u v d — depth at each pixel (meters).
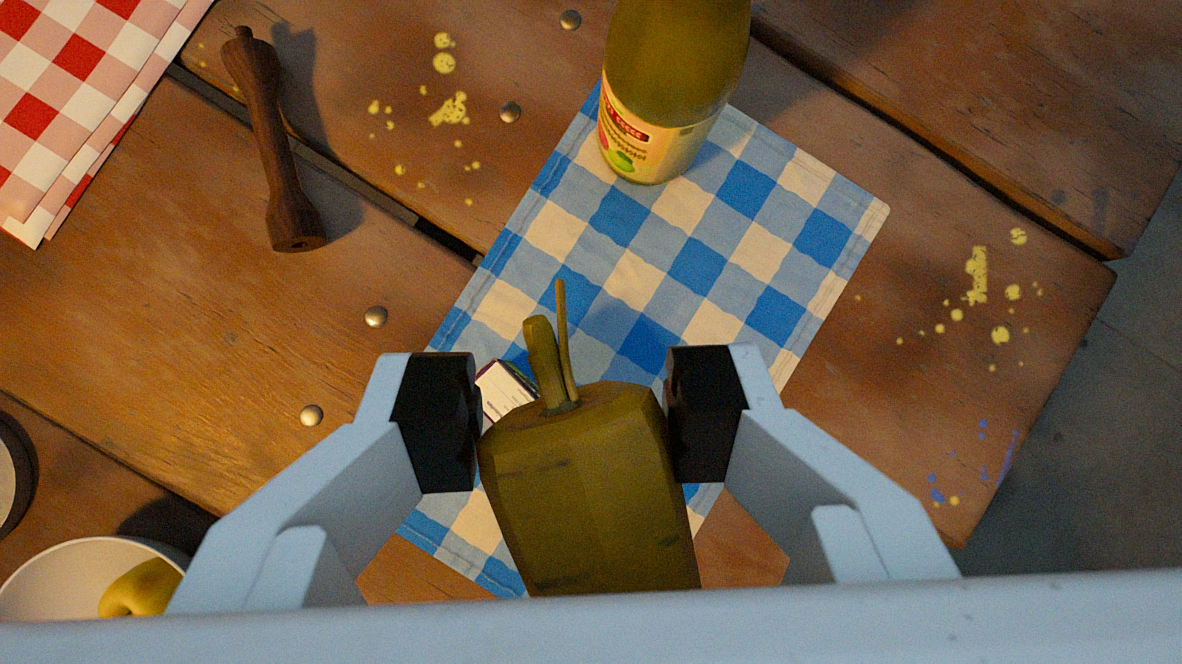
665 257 0.381
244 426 0.365
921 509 0.066
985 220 0.394
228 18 0.375
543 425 0.082
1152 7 0.406
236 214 0.370
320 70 0.376
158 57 0.369
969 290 0.391
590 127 0.383
